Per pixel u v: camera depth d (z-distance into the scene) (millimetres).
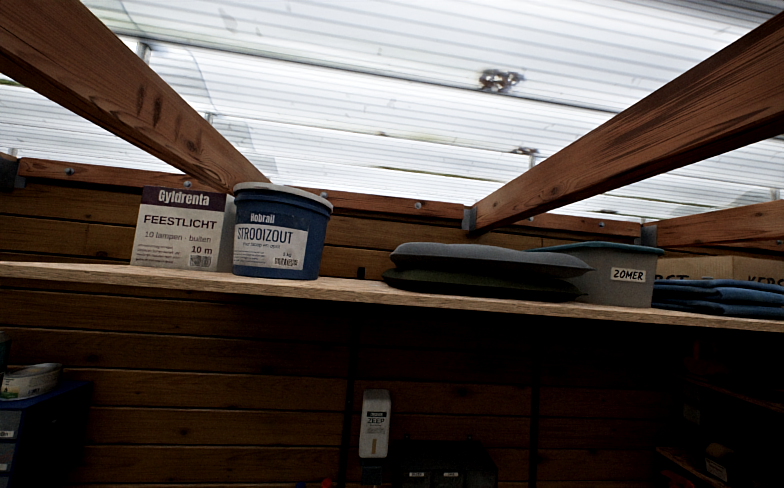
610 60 360
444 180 868
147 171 863
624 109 422
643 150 381
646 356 1061
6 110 594
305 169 831
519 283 490
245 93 479
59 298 831
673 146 343
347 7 317
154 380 845
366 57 357
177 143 465
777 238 754
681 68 369
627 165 403
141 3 312
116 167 853
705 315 521
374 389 910
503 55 354
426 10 320
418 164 707
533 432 970
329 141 656
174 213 577
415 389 942
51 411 717
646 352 1063
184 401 851
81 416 796
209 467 846
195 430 849
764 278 698
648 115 379
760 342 1131
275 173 841
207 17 322
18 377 691
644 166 380
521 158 696
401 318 955
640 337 1065
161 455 832
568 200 553
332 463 890
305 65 431
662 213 989
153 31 339
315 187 1006
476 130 535
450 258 473
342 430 902
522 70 368
